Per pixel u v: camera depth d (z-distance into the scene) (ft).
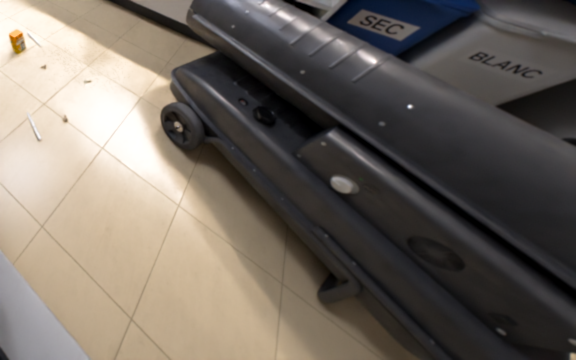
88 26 4.128
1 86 3.010
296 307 1.777
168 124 2.636
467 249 1.129
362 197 1.436
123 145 2.587
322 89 1.593
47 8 4.419
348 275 1.511
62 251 1.886
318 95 1.620
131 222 2.073
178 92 2.611
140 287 1.776
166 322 1.659
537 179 1.053
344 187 1.482
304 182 1.635
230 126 2.045
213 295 1.782
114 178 2.327
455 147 1.203
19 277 1.474
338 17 2.872
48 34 3.862
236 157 2.026
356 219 1.459
